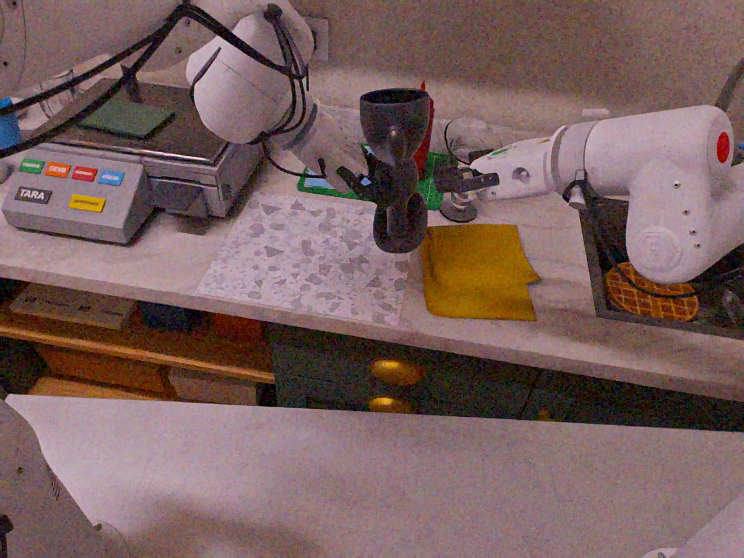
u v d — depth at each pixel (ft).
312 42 1.781
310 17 3.617
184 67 4.049
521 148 1.951
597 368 2.729
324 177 2.095
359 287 3.007
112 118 3.320
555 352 2.737
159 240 3.226
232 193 3.395
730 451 2.329
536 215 3.570
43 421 2.290
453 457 2.250
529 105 3.774
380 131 2.310
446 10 3.462
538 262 3.231
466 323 2.852
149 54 1.000
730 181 1.718
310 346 3.141
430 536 2.017
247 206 3.500
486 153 2.295
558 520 2.082
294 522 2.032
